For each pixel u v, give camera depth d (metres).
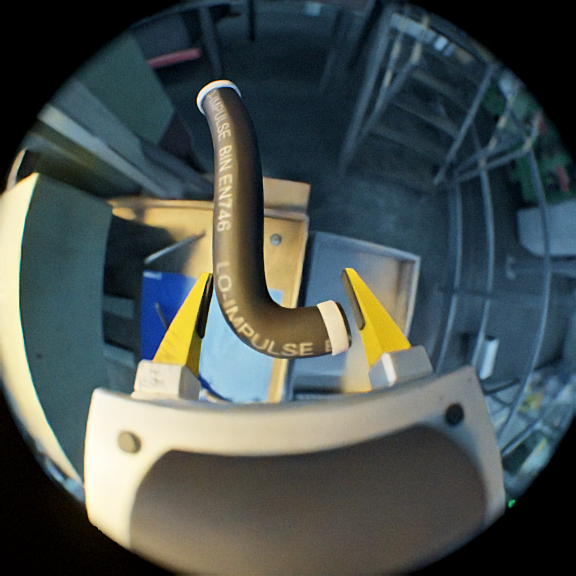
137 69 0.160
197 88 1.233
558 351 2.156
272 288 0.392
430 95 1.305
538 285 1.752
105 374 0.263
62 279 0.164
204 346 0.387
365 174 1.419
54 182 0.109
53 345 0.143
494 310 1.630
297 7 1.122
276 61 1.266
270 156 1.356
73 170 0.183
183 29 0.495
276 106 1.322
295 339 0.086
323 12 1.169
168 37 0.528
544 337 1.899
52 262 0.140
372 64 0.660
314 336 0.086
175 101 1.227
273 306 0.091
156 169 0.252
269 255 0.387
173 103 1.227
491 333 1.647
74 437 0.136
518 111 0.778
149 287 0.370
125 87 0.168
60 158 0.131
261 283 0.090
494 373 1.715
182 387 0.052
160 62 0.756
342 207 1.422
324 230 1.423
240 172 0.082
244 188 0.083
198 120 1.276
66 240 0.161
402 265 0.778
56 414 0.116
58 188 0.120
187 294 0.378
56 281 0.152
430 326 1.546
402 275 0.771
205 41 1.134
